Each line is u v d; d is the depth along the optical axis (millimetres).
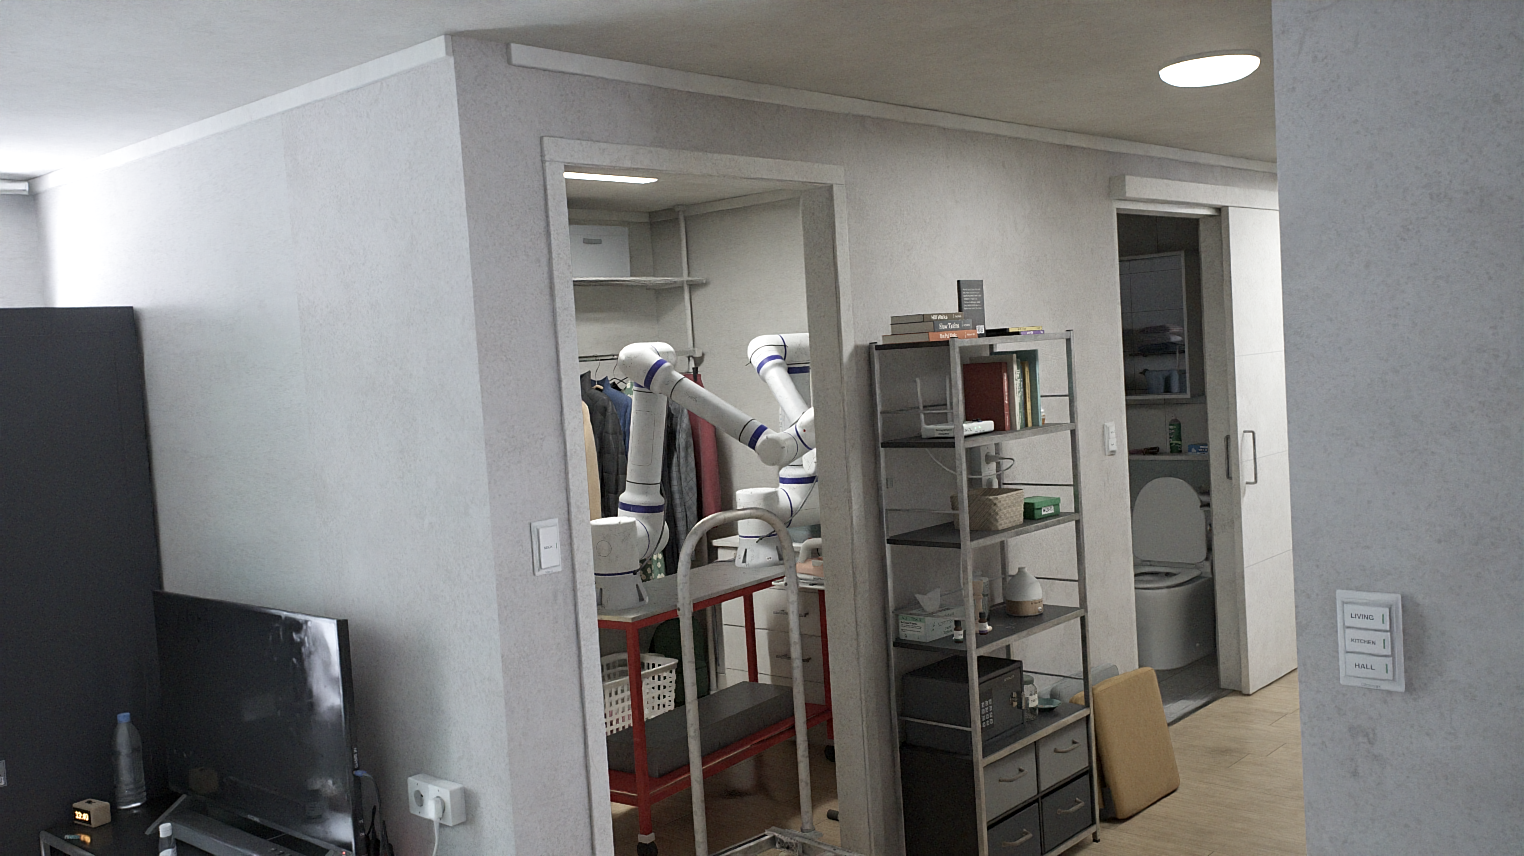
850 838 3847
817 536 5276
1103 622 4841
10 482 3624
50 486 3697
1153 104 4205
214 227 3538
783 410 4846
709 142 3336
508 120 2876
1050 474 4570
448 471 2921
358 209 3067
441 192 2845
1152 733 4526
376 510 3132
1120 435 4949
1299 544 1682
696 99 3303
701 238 6120
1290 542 6018
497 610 2845
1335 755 1677
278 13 2535
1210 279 5695
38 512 3675
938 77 3539
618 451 5453
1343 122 1603
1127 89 3910
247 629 3326
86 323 3770
